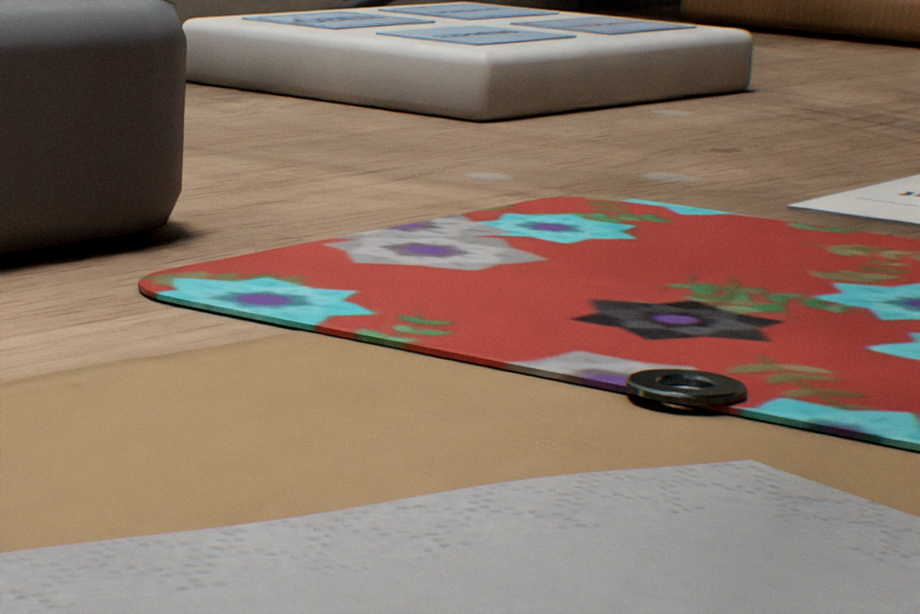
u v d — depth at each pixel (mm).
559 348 413
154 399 370
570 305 449
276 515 316
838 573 293
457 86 717
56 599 276
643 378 386
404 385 390
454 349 410
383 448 347
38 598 277
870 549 303
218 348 410
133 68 489
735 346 420
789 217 567
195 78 787
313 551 298
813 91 828
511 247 506
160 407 365
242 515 315
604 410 378
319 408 370
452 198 578
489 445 352
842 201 586
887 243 527
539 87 731
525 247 507
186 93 763
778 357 412
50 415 358
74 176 482
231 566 291
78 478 328
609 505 318
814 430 370
